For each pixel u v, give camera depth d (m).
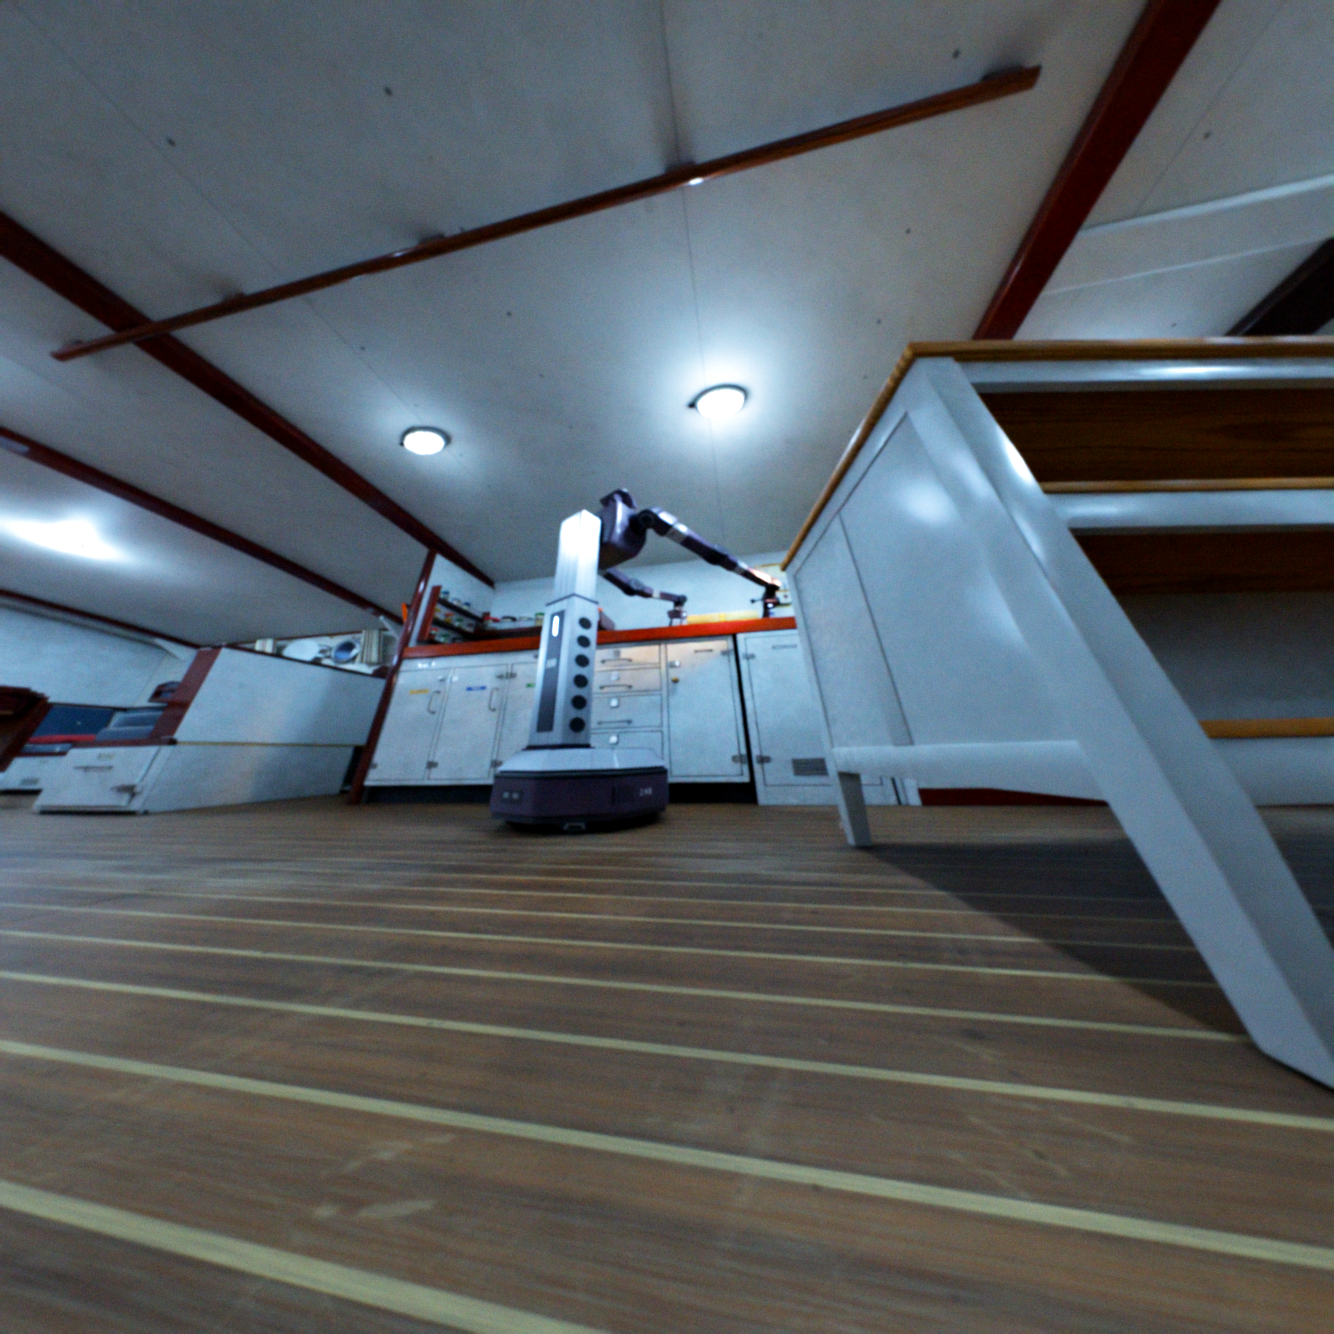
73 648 3.440
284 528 2.242
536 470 1.844
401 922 0.438
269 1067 0.234
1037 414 0.578
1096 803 1.143
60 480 1.867
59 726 3.269
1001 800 1.190
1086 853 0.652
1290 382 0.486
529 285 1.144
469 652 1.855
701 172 0.889
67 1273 0.141
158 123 0.843
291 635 3.702
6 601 3.078
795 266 1.111
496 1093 0.212
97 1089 0.221
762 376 1.422
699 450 1.742
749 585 2.403
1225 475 0.720
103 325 1.225
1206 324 1.274
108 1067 0.237
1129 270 1.103
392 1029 0.265
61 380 1.395
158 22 0.728
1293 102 0.846
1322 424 0.609
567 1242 0.147
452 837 0.904
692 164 0.897
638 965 0.338
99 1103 0.212
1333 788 0.259
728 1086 0.213
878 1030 0.253
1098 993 0.286
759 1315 0.127
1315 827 0.804
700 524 2.233
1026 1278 0.134
